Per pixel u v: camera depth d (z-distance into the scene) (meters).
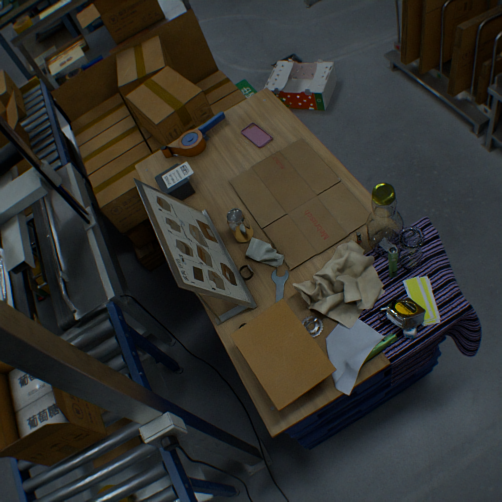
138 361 1.630
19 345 0.649
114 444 1.450
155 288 2.483
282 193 1.630
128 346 1.625
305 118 2.819
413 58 2.565
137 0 2.419
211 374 2.142
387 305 1.318
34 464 1.490
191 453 1.742
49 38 4.112
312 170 1.645
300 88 2.972
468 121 2.463
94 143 2.341
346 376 1.248
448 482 1.621
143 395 1.003
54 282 1.874
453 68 2.202
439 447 1.700
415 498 1.628
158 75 2.106
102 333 1.696
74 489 1.395
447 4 2.110
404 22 2.328
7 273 1.996
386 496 1.665
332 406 1.483
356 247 1.412
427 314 1.255
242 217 1.483
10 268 1.578
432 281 1.314
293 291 1.431
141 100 2.038
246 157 1.779
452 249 2.112
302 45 3.220
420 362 1.353
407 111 2.623
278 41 3.325
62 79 2.494
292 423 1.227
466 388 1.783
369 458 1.760
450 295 1.275
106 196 2.100
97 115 2.470
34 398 1.426
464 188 2.256
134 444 1.810
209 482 1.550
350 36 3.132
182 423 1.103
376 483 1.702
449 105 2.560
